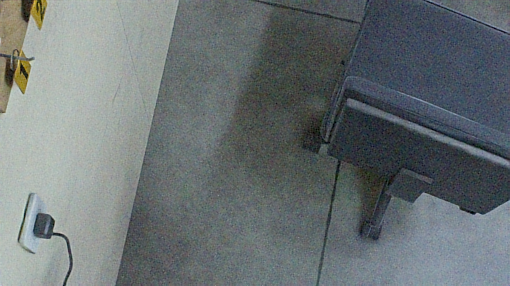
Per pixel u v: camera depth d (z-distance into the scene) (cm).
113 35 166.1
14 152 117.9
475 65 200.5
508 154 152.7
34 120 124.4
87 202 171.7
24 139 121.3
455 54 199.9
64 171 148.0
